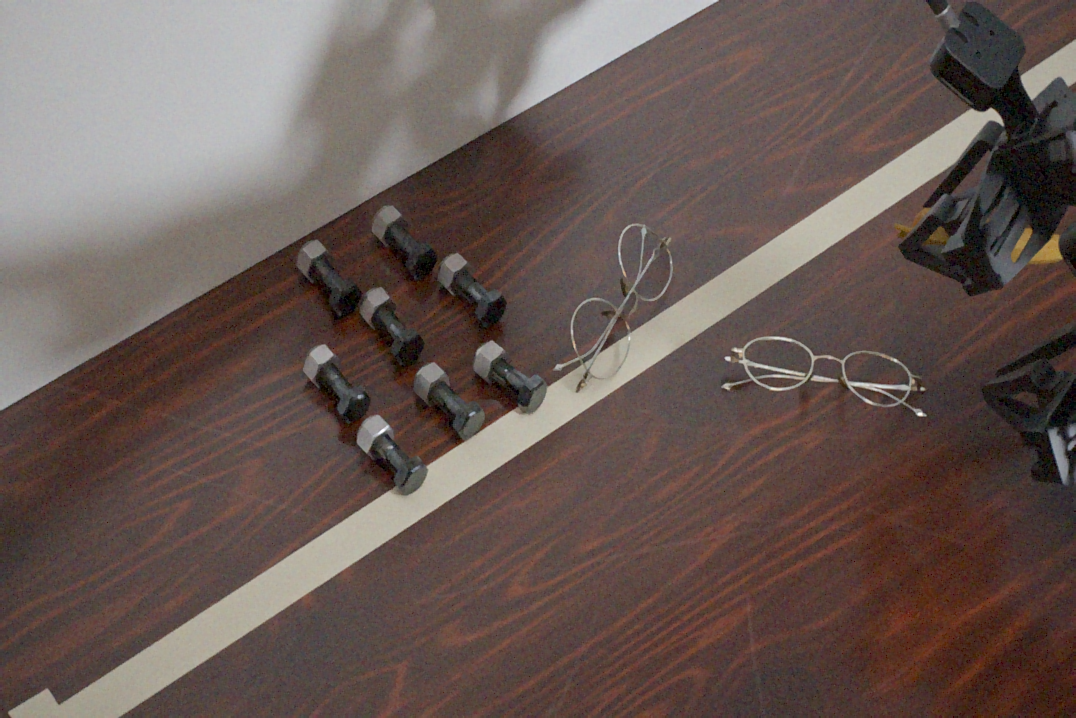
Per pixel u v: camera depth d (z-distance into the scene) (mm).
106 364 1906
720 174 2029
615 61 2102
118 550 1806
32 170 1770
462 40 1975
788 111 2071
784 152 2044
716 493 1843
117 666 1748
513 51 2019
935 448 1869
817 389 1901
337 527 1820
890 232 1994
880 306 1949
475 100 2022
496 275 1963
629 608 1783
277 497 1835
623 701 1737
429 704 1734
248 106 1869
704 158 2039
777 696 1741
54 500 1831
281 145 1913
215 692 1737
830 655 1761
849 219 2002
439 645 1762
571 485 1845
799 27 2129
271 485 1842
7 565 1796
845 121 2065
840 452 1866
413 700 1736
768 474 1853
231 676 1745
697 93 2081
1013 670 1755
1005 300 1955
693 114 2067
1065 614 1783
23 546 1806
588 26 2059
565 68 2070
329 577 1795
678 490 1844
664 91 2082
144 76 1789
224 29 1813
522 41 2019
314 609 1779
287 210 1955
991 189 1722
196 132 1850
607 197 2012
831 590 1793
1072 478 1654
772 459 1861
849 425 1881
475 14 1968
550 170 2029
